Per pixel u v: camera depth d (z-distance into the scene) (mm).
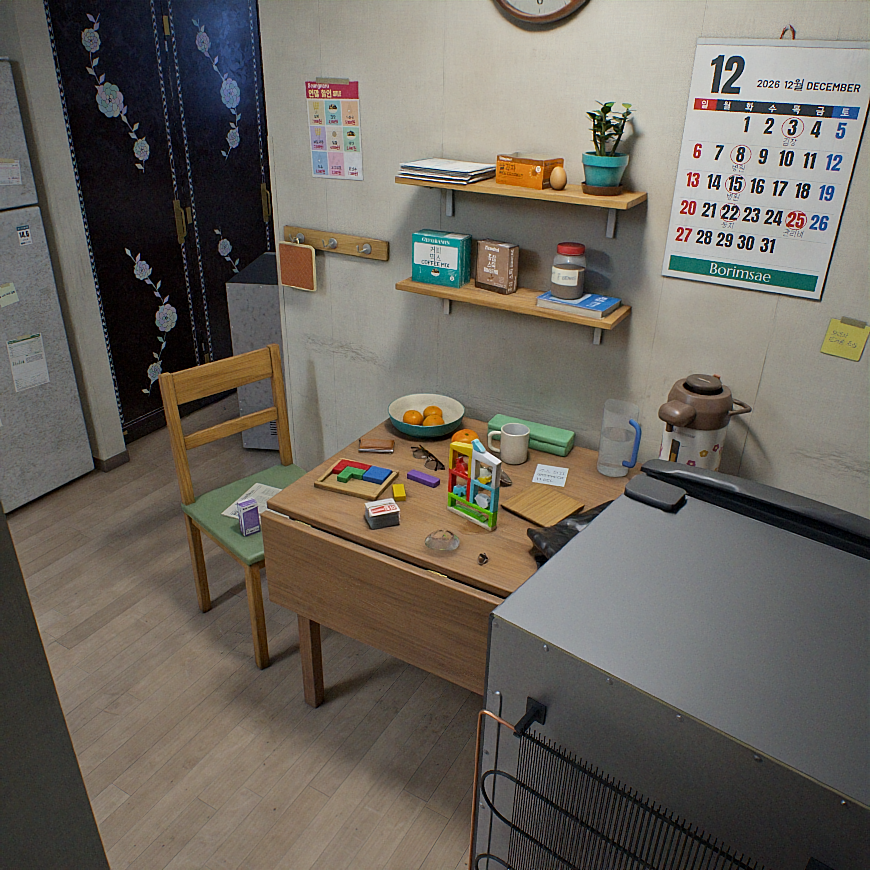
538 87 1873
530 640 866
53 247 2977
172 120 3361
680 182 1787
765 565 984
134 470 3438
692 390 1815
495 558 1694
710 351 1915
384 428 2258
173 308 3635
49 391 3065
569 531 1786
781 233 1720
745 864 730
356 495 1907
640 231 1886
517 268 2026
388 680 2330
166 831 1862
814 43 1548
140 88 3179
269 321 3300
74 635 2474
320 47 2132
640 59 1732
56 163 2851
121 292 3351
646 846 865
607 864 853
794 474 1928
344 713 2211
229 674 2338
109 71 3035
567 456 2126
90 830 243
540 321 2122
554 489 1965
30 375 2973
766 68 1609
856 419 1801
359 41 2065
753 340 1851
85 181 3064
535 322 2131
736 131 1685
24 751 212
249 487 2493
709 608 905
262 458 3563
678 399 1803
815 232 1685
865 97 1541
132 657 2392
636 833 868
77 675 2317
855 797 675
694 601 916
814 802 701
